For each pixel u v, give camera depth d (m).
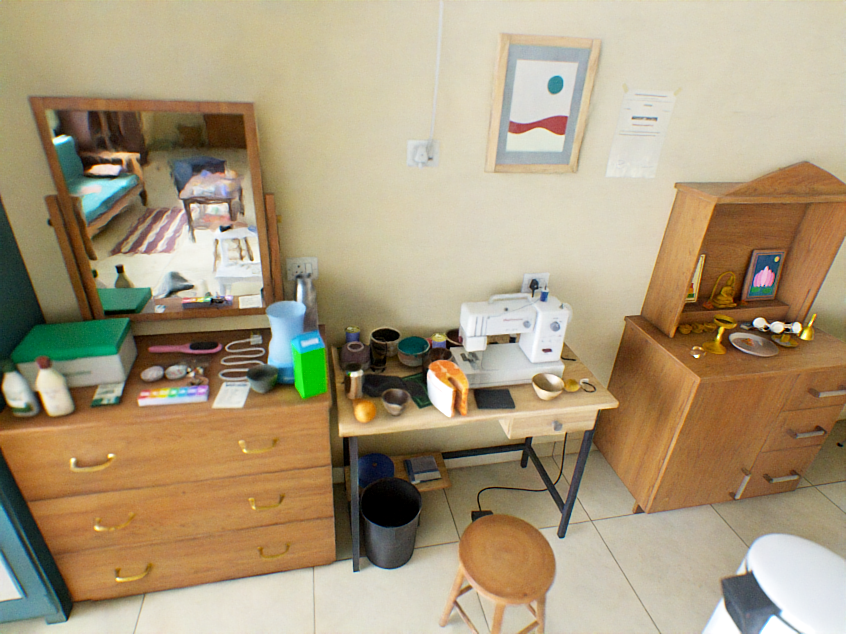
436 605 1.789
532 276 1.945
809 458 2.157
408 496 1.970
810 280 2.056
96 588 1.642
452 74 1.538
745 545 2.075
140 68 1.365
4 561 1.457
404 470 2.150
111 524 1.524
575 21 1.538
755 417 1.938
